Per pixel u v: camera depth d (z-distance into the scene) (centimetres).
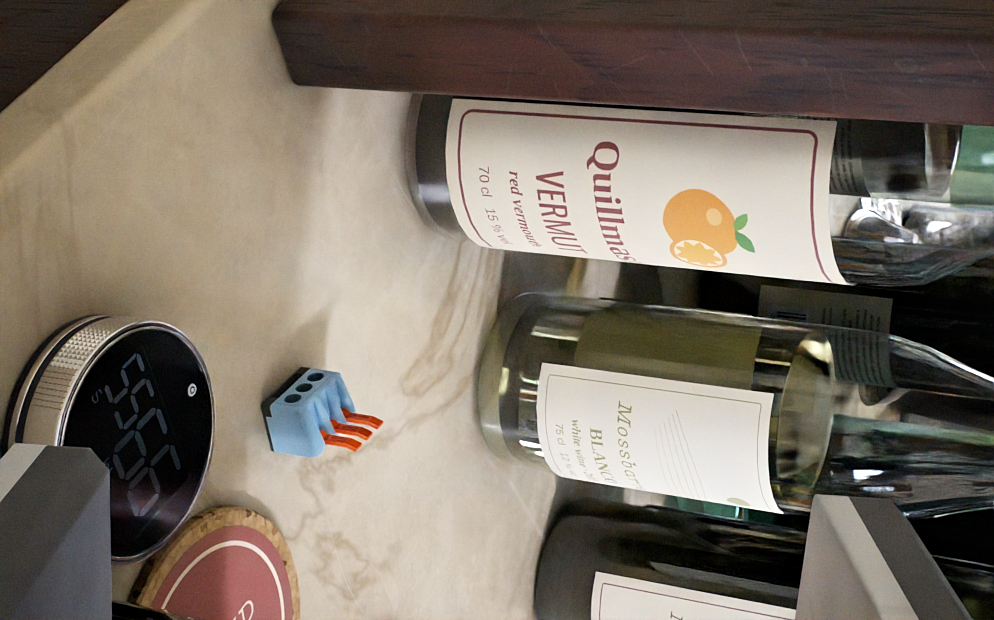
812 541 16.7
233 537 56.2
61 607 14.9
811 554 16.7
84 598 15.8
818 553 16.4
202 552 54.8
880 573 14.7
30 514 14.7
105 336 47.6
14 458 16.1
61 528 14.9
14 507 14.9
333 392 58.2
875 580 14.6
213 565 55.4
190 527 54.2
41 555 14.3
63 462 16.0
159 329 49.2
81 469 16.0
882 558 15.1
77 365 46.8
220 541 55.6
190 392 50.8
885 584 14.5
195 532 54.4
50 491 15.3
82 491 15.7
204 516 54.8
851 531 15.7
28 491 15.2
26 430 46.6
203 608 55.2
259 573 57.7
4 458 16.0
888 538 15.6
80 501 15.5
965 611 14.4
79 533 15.4
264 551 57.8
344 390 58.6
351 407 58.8
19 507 14.9
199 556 54.7
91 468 16.2
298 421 57.0
